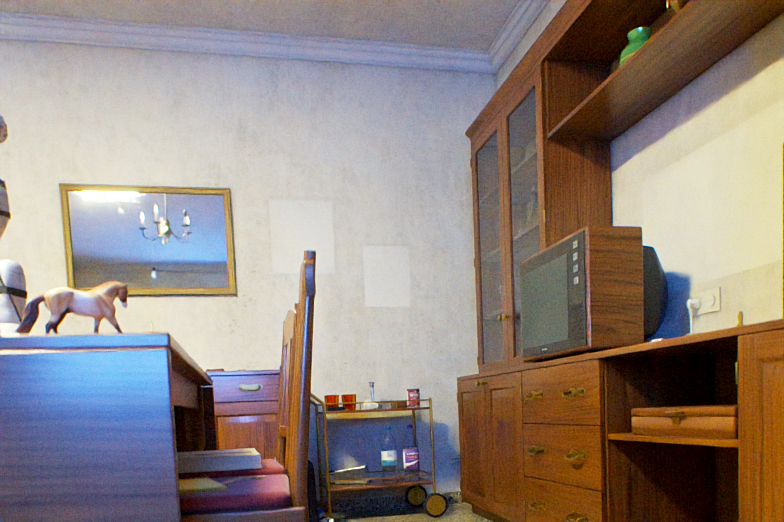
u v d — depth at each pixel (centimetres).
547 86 279.9
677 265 251.9
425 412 413.6
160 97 368.2
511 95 310.9
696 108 236.5
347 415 402.9
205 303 380.6
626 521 229.7
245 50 373.6
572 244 236.6
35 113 355.1
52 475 103.4
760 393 155.6
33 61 353.3
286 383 215.6
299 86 384.2
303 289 132.6
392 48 388.0
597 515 231.3
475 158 362.9
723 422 174.6
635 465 229.1
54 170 358.9
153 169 369.8
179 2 339.7
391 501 411.7
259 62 378.5
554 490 262.9
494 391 321.8
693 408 185.7
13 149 354.0
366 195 396.8
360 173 395.1
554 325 253.6
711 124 229.6
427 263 407.7
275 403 349.1
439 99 402.7
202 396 240.9
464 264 412.9
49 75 355.4
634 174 275.3
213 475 190.9
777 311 206.3
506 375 304.0
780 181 202.2
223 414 343.7
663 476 231.8
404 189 401.6
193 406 214.4
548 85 279.9
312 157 388.4
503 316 327.4
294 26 365.2
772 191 205.4
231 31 365.7
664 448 231.1
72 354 103.5
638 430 211.6
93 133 362.0
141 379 105.8
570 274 239.4
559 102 281.5
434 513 368.8
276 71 380.8
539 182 288.2
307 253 132.0
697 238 240.1
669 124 251.5
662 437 196.1
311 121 386.9
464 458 372.0
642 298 233.8
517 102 305.2
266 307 388.2
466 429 364.4
